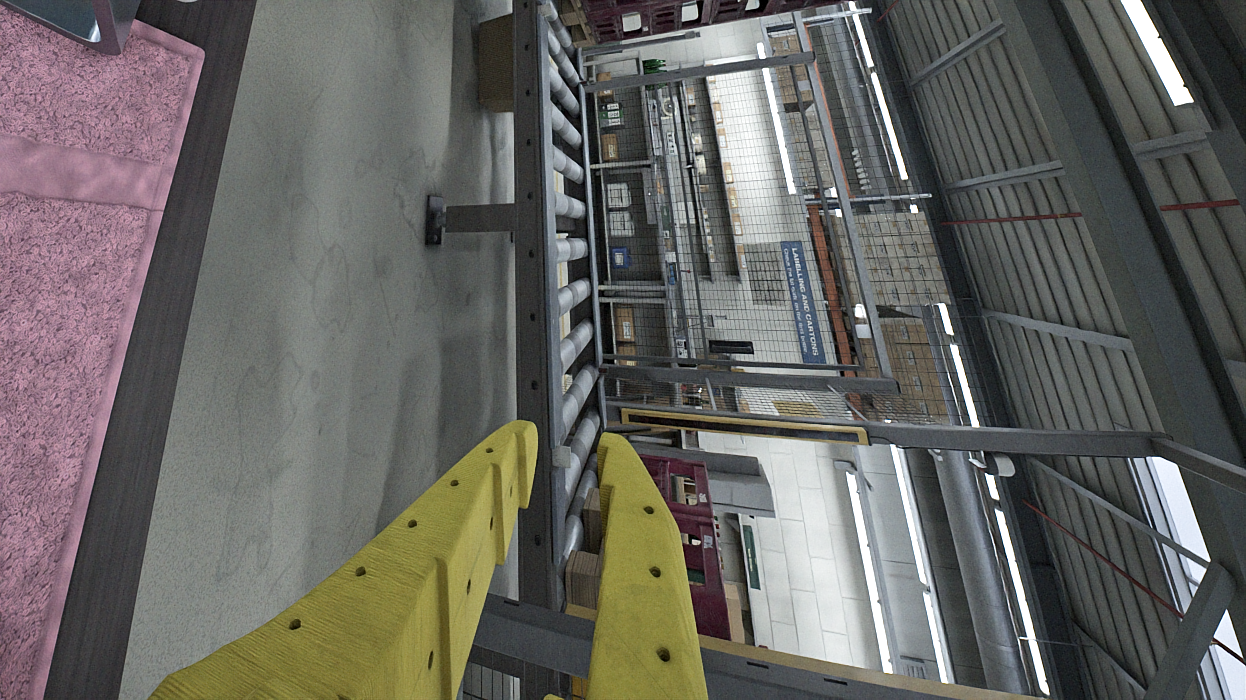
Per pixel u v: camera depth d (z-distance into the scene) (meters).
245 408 0.880
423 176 1.674
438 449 1.535
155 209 0.247
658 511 0.067
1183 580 3.576
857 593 3.799
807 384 2.597
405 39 1.671
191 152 0.275
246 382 0.890
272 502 0.907
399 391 1.369
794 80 3.241
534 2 1.825
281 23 1.101
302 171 1.108
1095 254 4.193
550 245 1.514
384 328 1.339
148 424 0.232
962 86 5.902
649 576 0.058
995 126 5.396
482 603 0.070
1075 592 4.687
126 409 0.223
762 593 4.031
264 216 0.985
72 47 0.218
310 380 1.047
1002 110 5.251
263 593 0.858
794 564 4.017
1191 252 3.291
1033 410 5.155
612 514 0.067
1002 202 5.370
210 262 0.852
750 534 4.082
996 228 5.520
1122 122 3.797
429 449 1.483
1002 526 5.153
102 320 0.216
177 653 0.699
